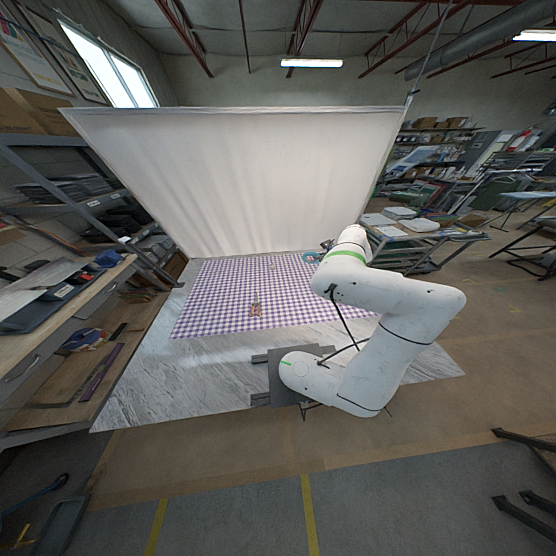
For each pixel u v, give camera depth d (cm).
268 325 84.2
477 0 182.8
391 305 28.3
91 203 117.3
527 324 161.8
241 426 106.7
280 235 127.5
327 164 87.7
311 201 105.1
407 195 266.1
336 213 115.9
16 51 121.9
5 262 104.2
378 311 31.0
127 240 73.7
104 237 137.4
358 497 84.2
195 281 113.6
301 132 74.9
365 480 88.5
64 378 112.5
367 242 64.0
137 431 105.8
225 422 108.4
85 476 91.5
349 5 215.4
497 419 106.8
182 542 75.6
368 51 329.3
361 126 75.8
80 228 147.8
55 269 97.2
